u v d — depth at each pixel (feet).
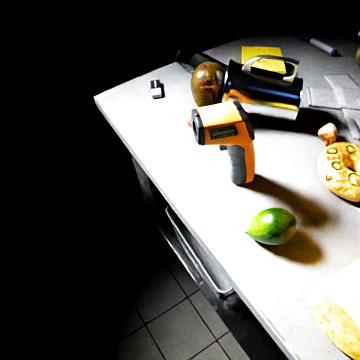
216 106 1.144
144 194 2.995
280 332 1.023
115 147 5.541
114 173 5.118
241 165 1.340
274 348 2.496
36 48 7.976
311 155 1.566
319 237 1.253
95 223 4.489
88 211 4.646
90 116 6.263
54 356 3.270
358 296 0.825
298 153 1.584
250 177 1.433
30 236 4.427
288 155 1.581
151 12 9.047
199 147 1.678
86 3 6.627
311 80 2.032
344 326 0.843
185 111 1.902
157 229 3.641
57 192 4.962
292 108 1.563
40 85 7.458
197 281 2.997
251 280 1.166
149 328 3.431
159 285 3.781
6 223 4.628
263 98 1.569
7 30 6.783
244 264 1.214
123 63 7.675
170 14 8.126
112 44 7.794
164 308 3.580
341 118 1.743
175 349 3.248
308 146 1.611
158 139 1.752
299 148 1.607
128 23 8.640
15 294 3.818
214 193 1.464
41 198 4.909
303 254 1.212
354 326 0.794
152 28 8.202
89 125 6.061
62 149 5.666
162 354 3.222
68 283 3.885
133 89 2.131
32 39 7.739
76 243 4.287
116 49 8.200
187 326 3.412
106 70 7.525
